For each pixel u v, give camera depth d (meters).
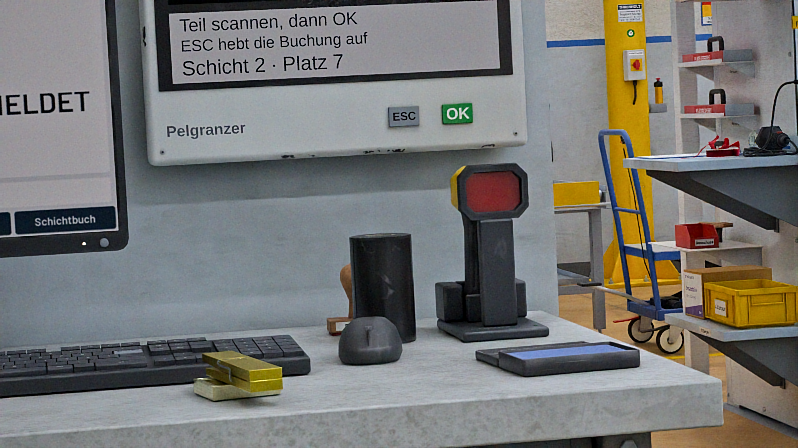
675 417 1.611
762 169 5.899
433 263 2.204
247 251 2.168
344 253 2.186
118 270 2.145
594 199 8.882
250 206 2.166
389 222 2.193
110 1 1.944
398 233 2.002
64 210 1.946
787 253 6.326
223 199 2.160
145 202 2.146
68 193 1.946
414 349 1.921
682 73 6.928
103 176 1.951
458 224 2.207
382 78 2.121
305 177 2.174
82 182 1.948
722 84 6.849
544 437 1.593
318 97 2.112
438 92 2.134
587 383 1.631
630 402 1.604
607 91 11.646
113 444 1.534
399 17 2.121
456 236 2.207
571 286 9.003
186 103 2.088
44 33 1.934
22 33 1.930
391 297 1.965
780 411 6.476
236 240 2.165
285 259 2.175
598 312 9.026
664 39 12.020
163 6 2.078
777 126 6.065
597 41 11.948
